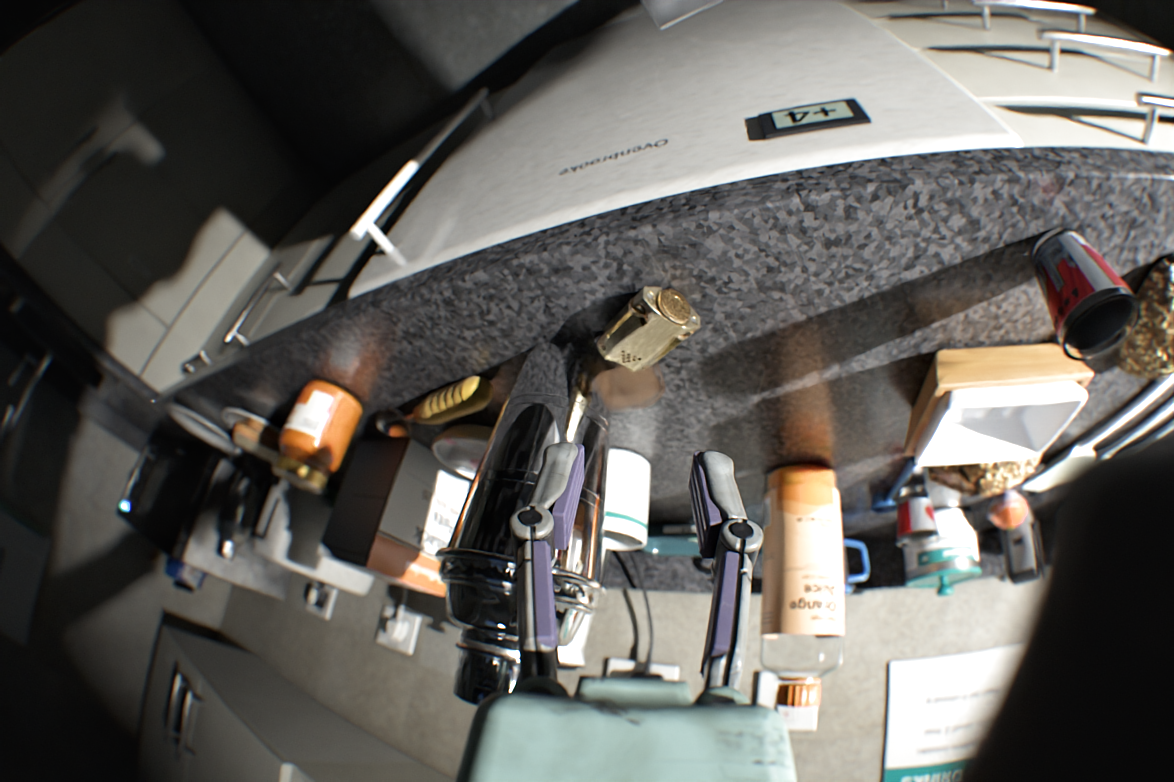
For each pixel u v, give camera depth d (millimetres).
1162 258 138
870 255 208
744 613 92
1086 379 193
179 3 597
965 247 187
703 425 374
